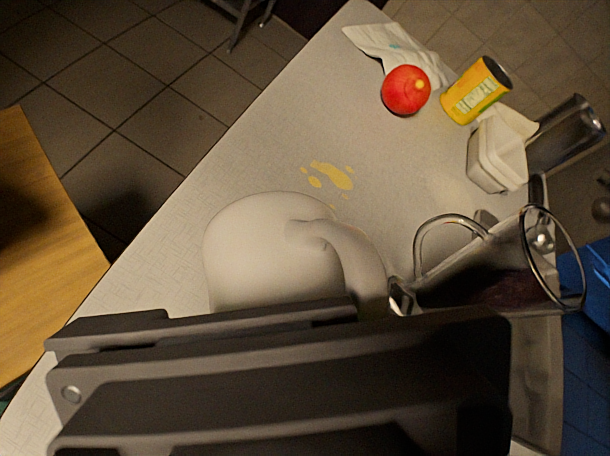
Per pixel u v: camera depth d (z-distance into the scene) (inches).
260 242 6.38
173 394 2.47
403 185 17.52
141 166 41.78
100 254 13.57
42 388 7.59
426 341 2.73
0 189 12.58
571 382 65.49
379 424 2.49
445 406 2.04
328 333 2.85
